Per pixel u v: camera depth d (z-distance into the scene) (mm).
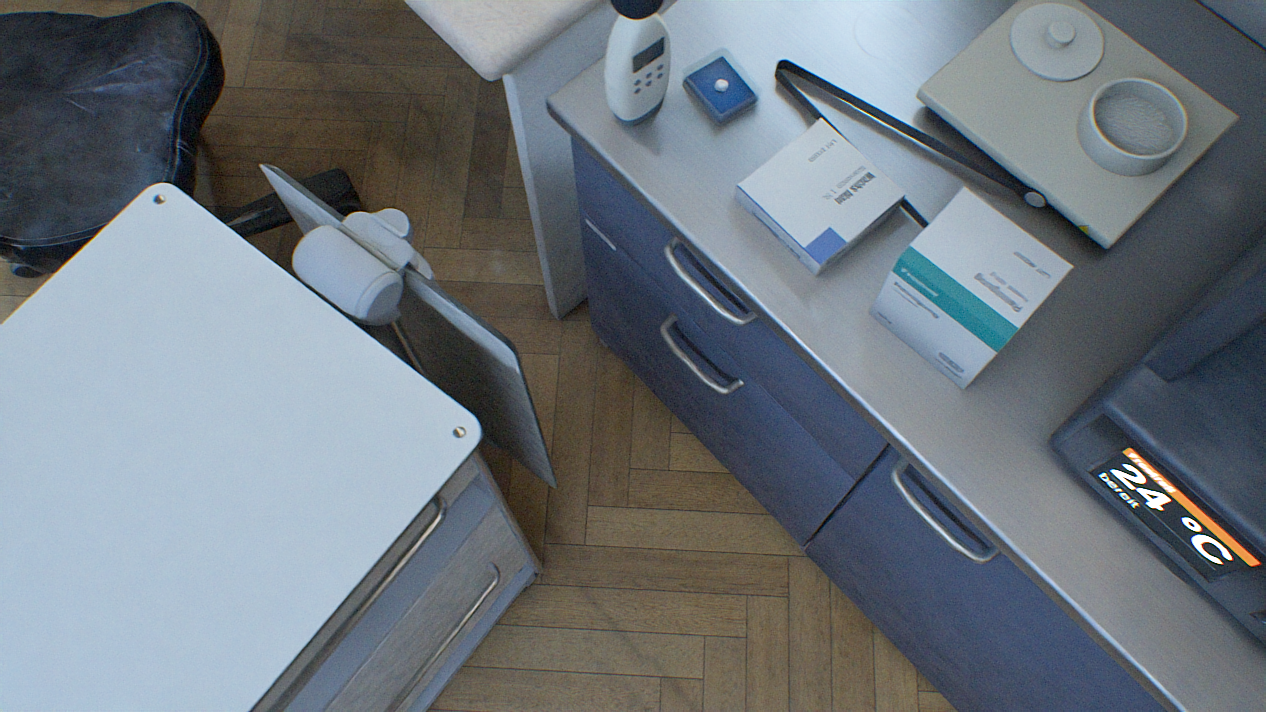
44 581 873
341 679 1100
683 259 1203
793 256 1061
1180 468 825
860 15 1172
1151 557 945
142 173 1401
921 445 986
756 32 1165
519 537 1363
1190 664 910
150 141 1414
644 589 1726
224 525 889
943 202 1083
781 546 1750
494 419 1371
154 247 989
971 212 931
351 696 1157
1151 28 1161
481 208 1996
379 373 939
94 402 932
